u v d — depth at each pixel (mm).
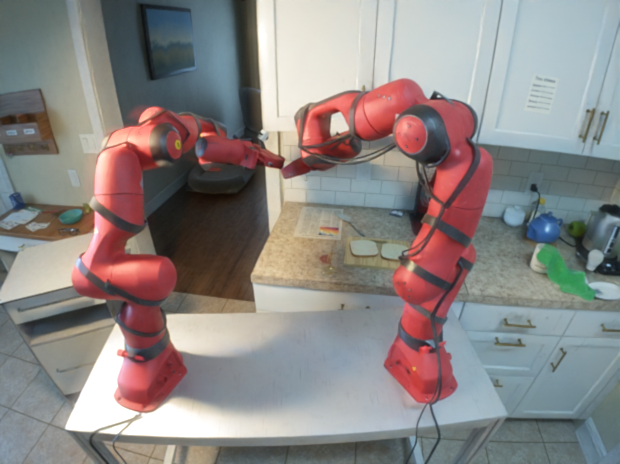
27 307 1228
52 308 1280
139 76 3173
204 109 4722
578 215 1557
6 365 1864
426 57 1064
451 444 1541
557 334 1202
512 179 1529
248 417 811
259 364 952
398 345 900
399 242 1419
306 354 983
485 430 832
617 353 1219
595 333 1171
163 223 3462
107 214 693
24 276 1293
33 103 1685
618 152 1083
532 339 1233
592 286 1157
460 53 1037
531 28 949
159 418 797
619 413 1254
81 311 1501
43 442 1478
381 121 709
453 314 1115
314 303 1302
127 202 711
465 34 1003
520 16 937
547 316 1163
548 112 1075
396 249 1351
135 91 3149
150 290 719
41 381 1795
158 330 833
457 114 611
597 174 1432
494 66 1029
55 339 1350
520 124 1118
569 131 1093
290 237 1486
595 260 1176
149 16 3099
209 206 3789
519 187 1544
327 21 1053
